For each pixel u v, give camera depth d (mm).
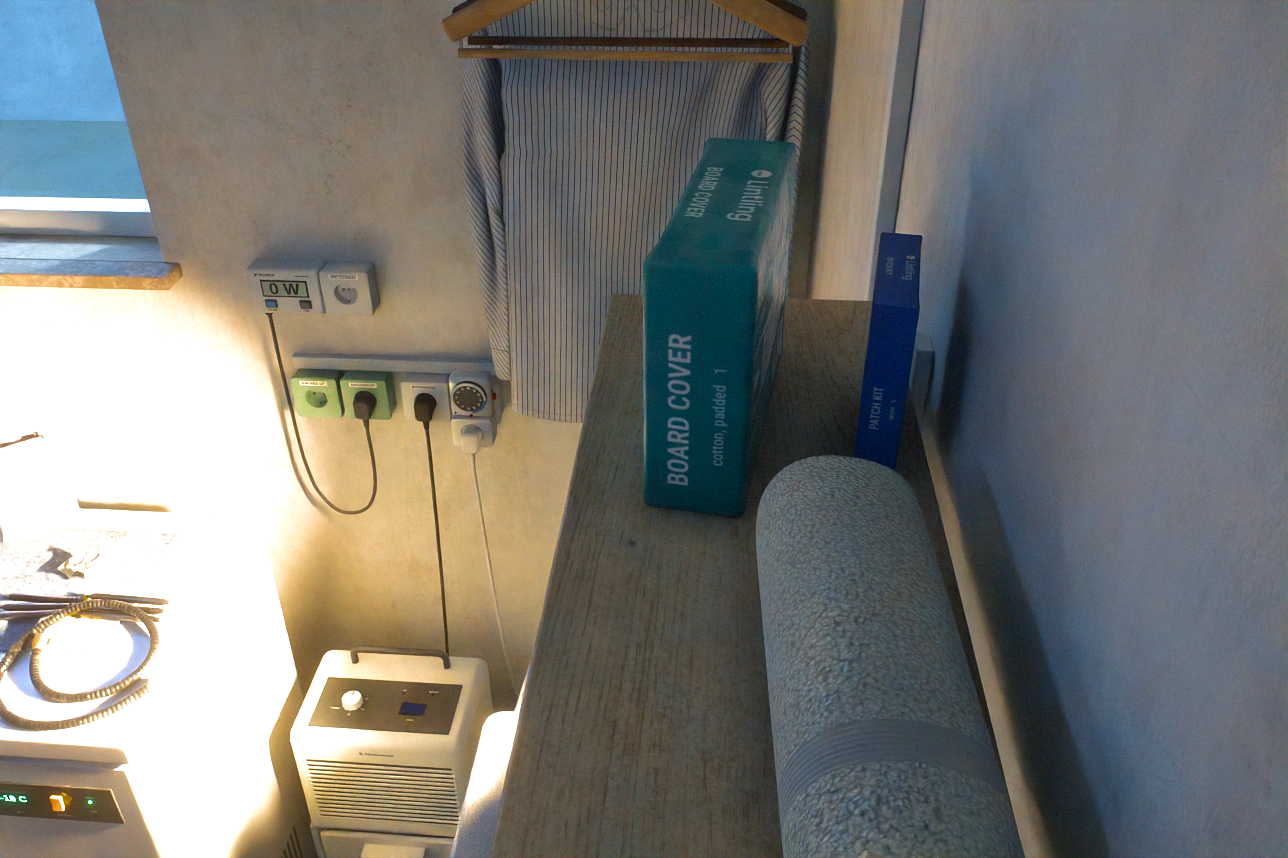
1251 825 290
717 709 515
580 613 570
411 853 2120
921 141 813
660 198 1639
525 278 1696
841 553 483
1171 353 352
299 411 2004
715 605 574
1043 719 470
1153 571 360
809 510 513
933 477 723
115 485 2204
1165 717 347
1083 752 420
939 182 740
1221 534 313
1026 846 488
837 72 1447
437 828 2093
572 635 557
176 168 1812
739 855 450
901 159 887
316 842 2154
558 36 1510
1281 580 280
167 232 1879
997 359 570
